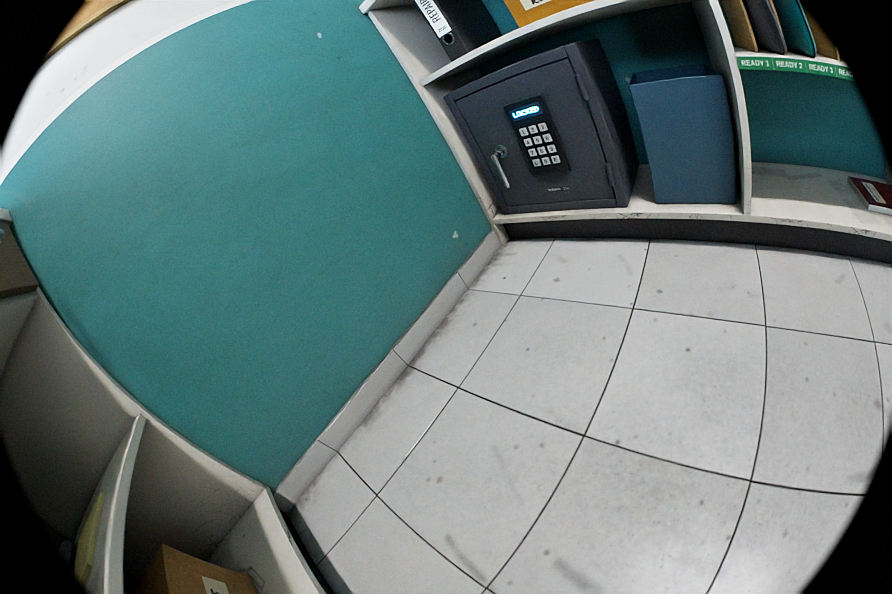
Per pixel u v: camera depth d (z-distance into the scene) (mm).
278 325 560
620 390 456
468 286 921
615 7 339
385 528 454
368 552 422
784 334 305
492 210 948
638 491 317
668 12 366
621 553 260
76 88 153
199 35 315
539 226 900
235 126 438
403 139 713
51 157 161
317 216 594
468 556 359
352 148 623
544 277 785
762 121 391
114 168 282
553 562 298
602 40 548
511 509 396
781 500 157
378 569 387
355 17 544
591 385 495
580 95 511
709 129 385
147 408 364
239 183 469
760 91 340
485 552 354
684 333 453
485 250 959
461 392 637
